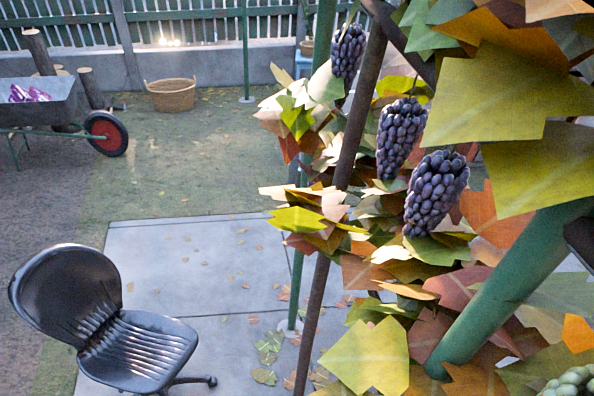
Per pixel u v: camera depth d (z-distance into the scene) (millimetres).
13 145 3634
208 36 3991
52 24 3781
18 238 2826
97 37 3927
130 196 3120
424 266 637
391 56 918
